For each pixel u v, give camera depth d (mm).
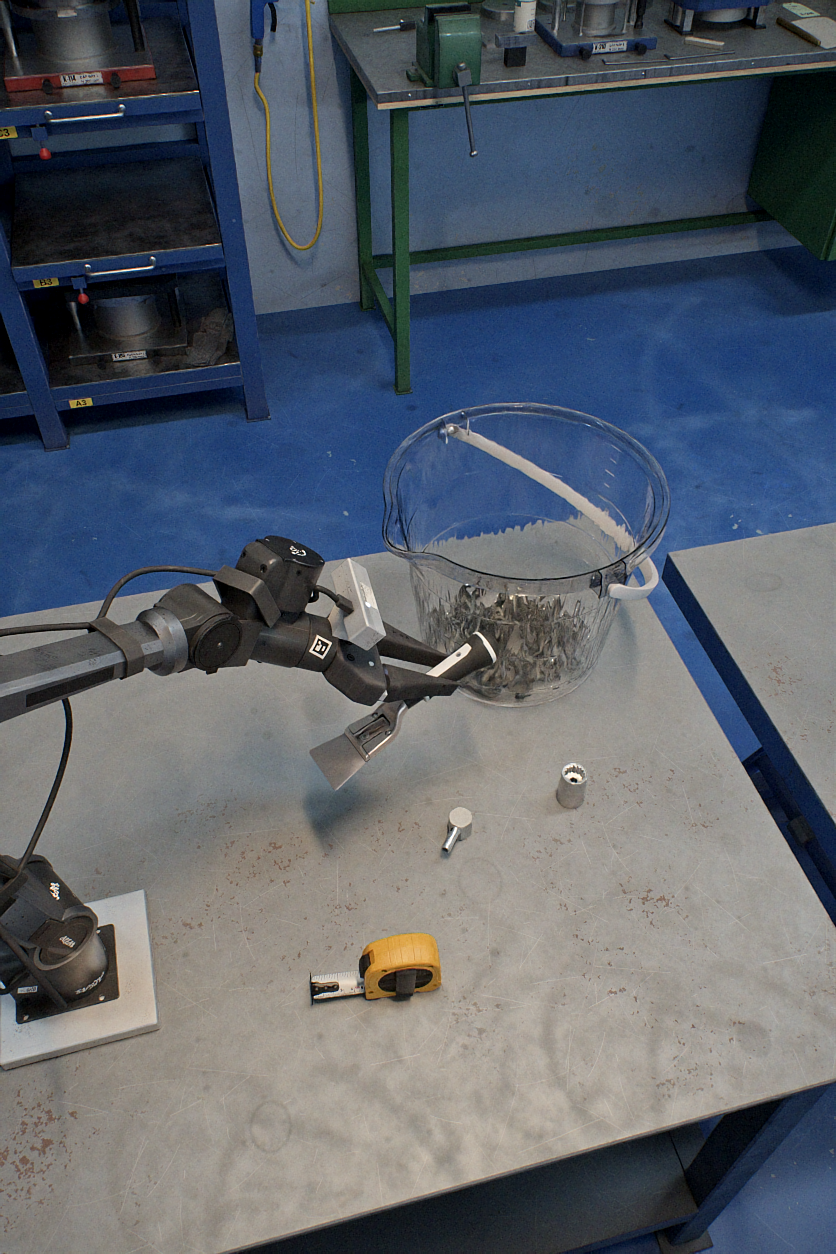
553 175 3294
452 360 3195
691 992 980
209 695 1233
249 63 2835
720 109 3275
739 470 2815
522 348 3243
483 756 1171
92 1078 924
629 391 3078
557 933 1021
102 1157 879
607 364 3180
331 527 2650
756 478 2791
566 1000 974
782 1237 1536
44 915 828
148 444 2894
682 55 2559
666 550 2590
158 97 2268
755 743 2172
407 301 2851
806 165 3105
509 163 3229
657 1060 936
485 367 3168
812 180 3090
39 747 1179
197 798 1131
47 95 2260
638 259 3599
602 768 1160
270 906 1041
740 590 1358
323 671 937
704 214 3535
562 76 2462
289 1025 958
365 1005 971
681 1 2617
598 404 3031
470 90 2431
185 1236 838
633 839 1096
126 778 1150
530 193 3319
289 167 3067
